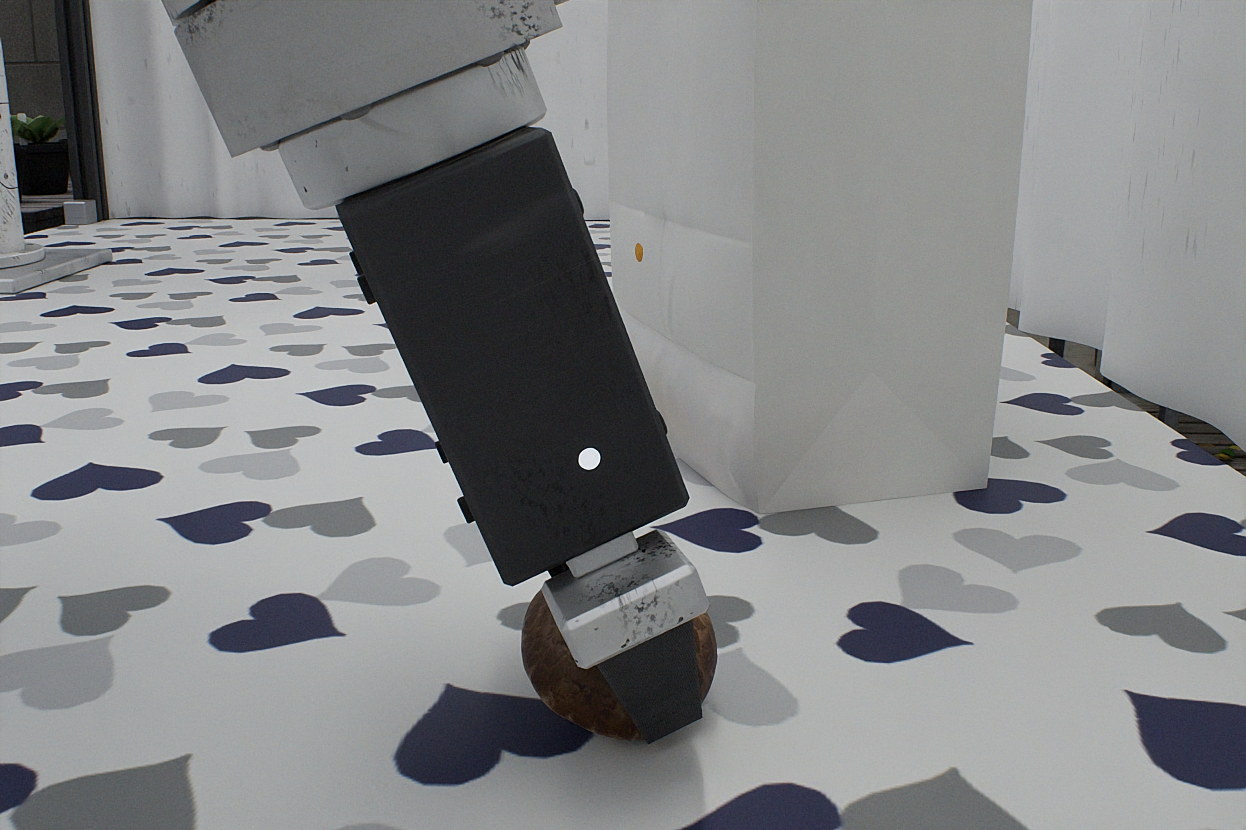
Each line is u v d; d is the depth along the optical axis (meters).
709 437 0.452
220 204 1.401
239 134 0.223
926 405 0.450
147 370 0.647
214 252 1.112
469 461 0.236
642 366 0.520
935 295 0.438
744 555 0.397
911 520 0.431
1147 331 0.602
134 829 0.245
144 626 0.339
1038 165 0.748
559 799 0.259
